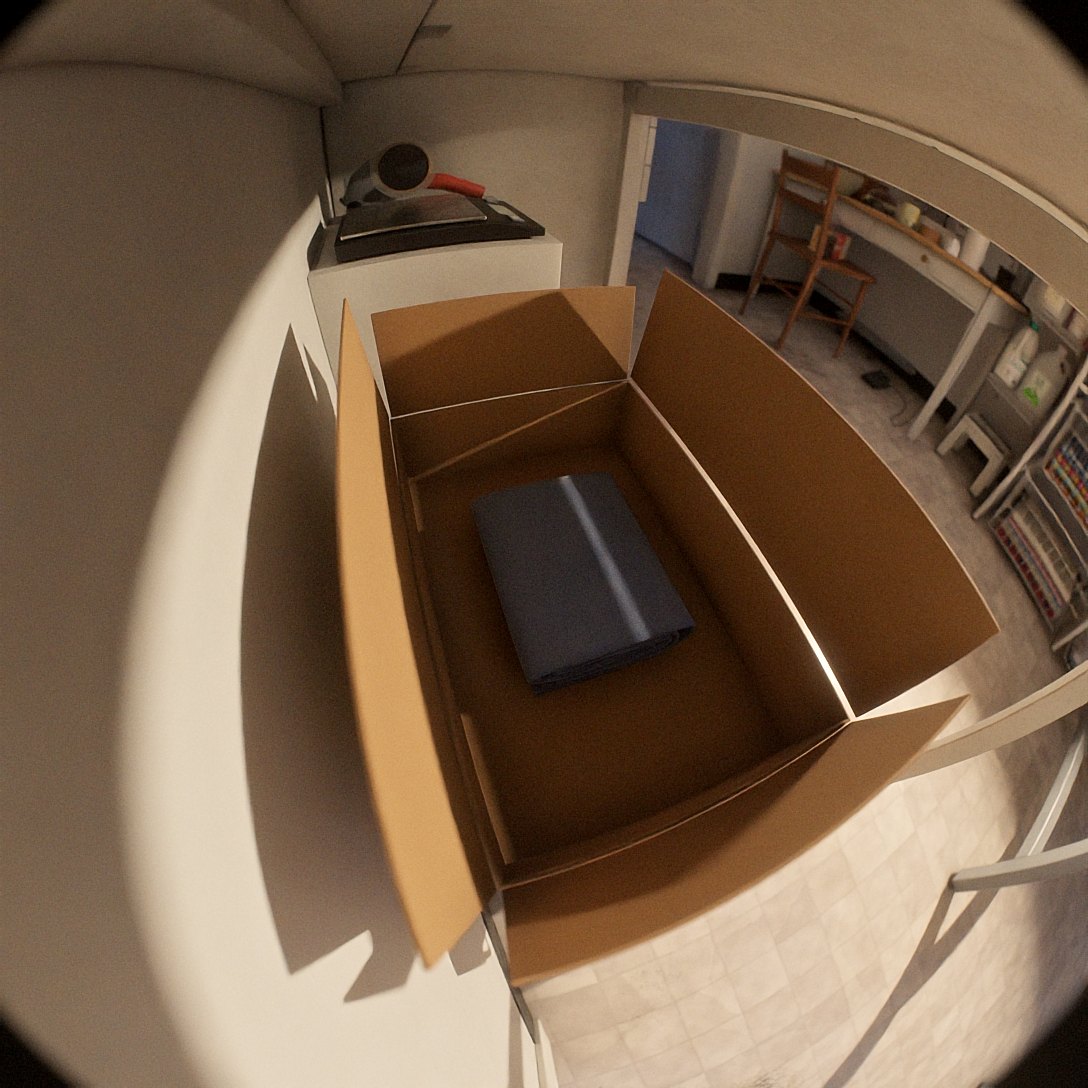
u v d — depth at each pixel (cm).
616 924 11.9
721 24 14.0
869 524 22.8
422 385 40.8
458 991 20.9
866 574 23.4
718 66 26.8
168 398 12.0
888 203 107.6
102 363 7.9
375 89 46.7
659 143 192.6
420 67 41.6
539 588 35.6
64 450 6.4
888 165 23.5
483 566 43.3
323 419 40.5
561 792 30.7
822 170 98.1
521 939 12.5
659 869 16.0
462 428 45.7
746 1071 27.1
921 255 96.4
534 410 46.8
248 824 10.5
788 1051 28.1
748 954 44.4
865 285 131.7
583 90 55.7
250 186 19.9
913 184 22.2
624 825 28.5
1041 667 70.4
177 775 8.2
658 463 45.5
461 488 49.4
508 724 34.0
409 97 50.0
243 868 9.0
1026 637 77.5
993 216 15.8
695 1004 39.4
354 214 45.8
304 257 38.0
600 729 34.0
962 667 74.5
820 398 24.8
